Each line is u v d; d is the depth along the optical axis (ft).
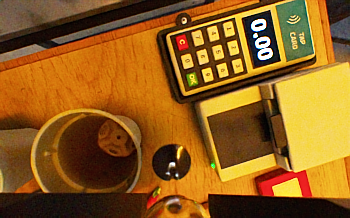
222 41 0.599
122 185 0.496
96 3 0.758
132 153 0.701
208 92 0.656
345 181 0.805
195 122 0.720
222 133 0.575
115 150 0.707
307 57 0.633
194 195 0.760
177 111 0.709
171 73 0.637
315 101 0.507
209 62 0.605
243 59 0.612
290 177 0.722
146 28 0.661
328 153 0.530
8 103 0.659
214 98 0.567
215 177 0.757
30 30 0.775
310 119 0.512
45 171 0.446
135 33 0.664
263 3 0.630
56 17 0.754
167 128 0.715
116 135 0.690
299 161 0.527
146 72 0.681
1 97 0.655
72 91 0.670
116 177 0.555
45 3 0.744
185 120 0.716
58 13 0.753
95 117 0.547
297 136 0.516
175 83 0.645
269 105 0.551
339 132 0.524
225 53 0.605
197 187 0.756
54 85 0.663
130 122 0.611
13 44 0.852
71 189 0.479
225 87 0.658
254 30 0.601
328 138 0.524
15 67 0.649
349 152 0.535
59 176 0.478
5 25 0.744
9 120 0.667
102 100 0.682
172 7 3.416
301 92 0.500
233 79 0.624
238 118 0.573
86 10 0.761
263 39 0.607
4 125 0.668
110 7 0.787
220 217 0.236
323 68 0.520
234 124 0.574
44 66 0.652
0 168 0.421
